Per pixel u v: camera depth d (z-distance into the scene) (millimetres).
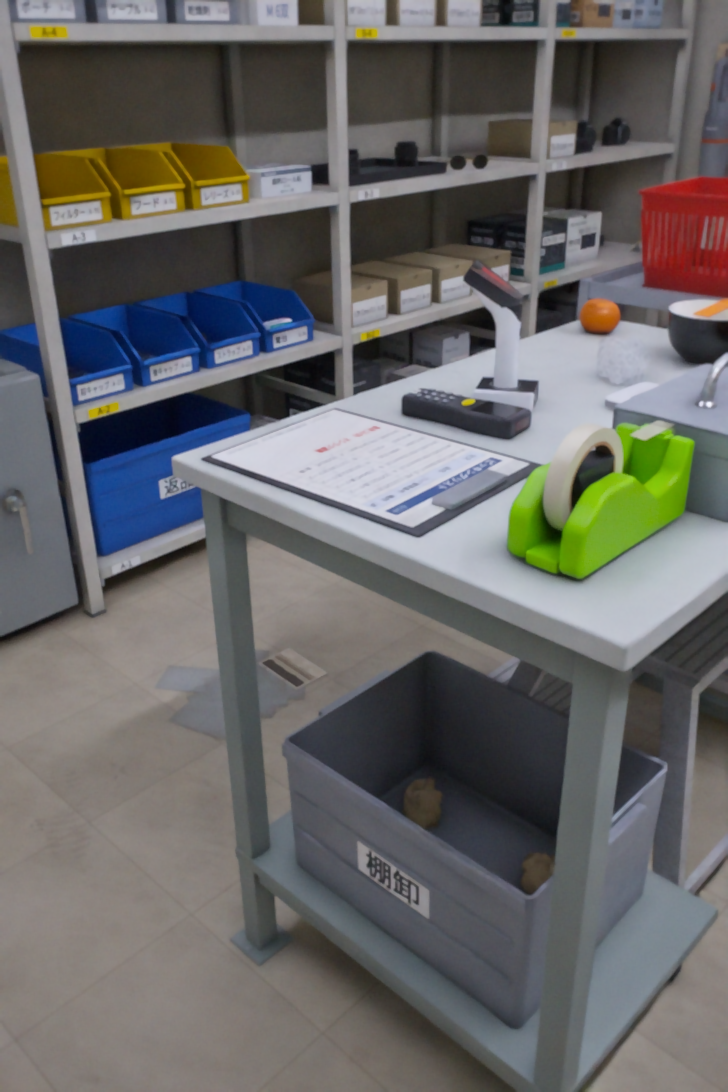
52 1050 1327
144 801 1770
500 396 1235
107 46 2407
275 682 2094
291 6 2311
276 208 2377
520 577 849
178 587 2487
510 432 1144
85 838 1688
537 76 2979
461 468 1065
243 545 1173
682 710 1232
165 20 2051
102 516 2339
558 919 948
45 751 1904
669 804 1300
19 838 1691
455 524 947
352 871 1254
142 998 1398
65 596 2294
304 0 2472
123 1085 1280
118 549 2406
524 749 1379
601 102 3831
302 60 2842
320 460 1094
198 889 1579
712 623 1339
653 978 1190
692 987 1397
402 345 3271
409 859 1157
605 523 831
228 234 2843
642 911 1283
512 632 871
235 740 1292
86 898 1567
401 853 1165
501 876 1335
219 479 1068
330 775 1209
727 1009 1364
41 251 1978
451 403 1196
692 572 851
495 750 1423
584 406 1256
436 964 1198
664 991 1392
